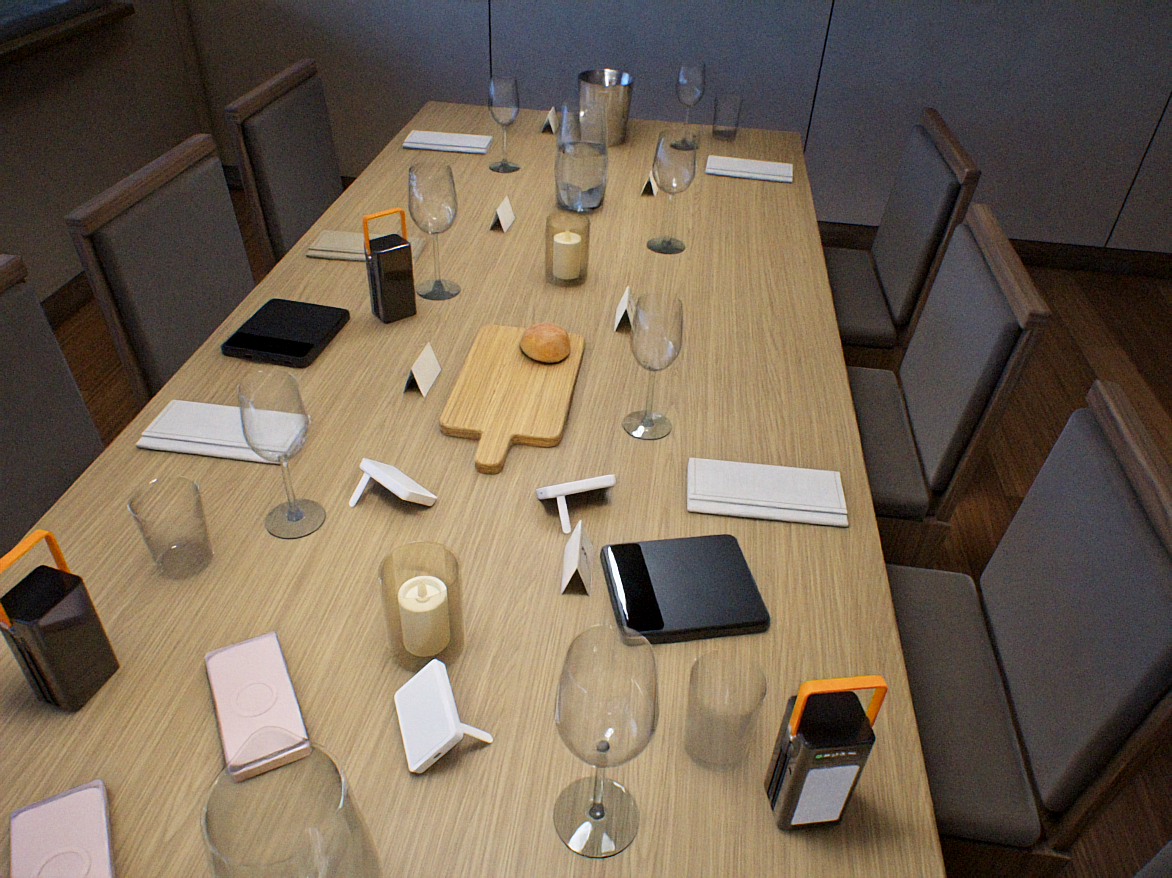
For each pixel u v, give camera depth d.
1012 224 3.383
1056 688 1.102
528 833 0.759
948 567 2.106
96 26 2.731
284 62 3.366
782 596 0.993
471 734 0.807
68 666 0.806
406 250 1.381
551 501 1.103
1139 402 2.721
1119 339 3.032
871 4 2.996
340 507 1.077
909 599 1.368
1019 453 2.483
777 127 3.278
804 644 0.939
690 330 1.458
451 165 2.004
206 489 1.092
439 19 3.202
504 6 3.148
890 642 0.946
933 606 1.358
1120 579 1.008
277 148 2.051
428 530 1.052
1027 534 1.254
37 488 1.362
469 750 0.820
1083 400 2.715
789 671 0.909
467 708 0.856
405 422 1.221
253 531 1.037
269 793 0.778
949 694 1.228
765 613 0.950
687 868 0.741
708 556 1.015
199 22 3.317
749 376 1.354
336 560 1.006
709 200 1.908
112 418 2.423
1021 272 1.430
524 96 3.328
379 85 3.373
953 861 1.138
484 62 3.272
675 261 1.662
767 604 0.982
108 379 2.570
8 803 0.760
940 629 1.322
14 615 0.762
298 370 1.311
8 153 2.500
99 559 0.991
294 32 3.295
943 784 1.116
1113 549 1.033
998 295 1.436
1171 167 3.187
